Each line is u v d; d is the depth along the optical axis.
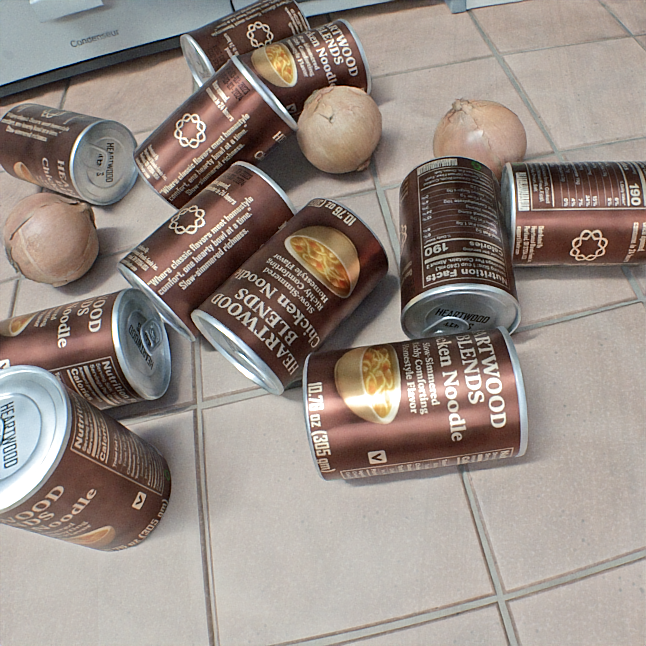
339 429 0.271
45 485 0.221
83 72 0.569
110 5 0.515
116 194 0.466
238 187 0.359
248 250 0.358
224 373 0.370
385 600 0.288
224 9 0.553
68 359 0.303
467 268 0.311
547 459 0.325
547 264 0.371
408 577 0.294
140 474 0.291
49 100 0.573
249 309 0.307
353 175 0.464
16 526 0.235
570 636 0.271
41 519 0.234
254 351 0.302
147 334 0.352
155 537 0.312
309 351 0.333
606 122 0.482
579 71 0.526
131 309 0.333
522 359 0.362
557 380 0.352
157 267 0.329
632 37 0.562
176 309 0.333
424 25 0.590
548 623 0.276
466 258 0.315
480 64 0.540
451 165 0.357
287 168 0.475
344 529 0.310
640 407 0.338
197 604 0.290
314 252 0.327
